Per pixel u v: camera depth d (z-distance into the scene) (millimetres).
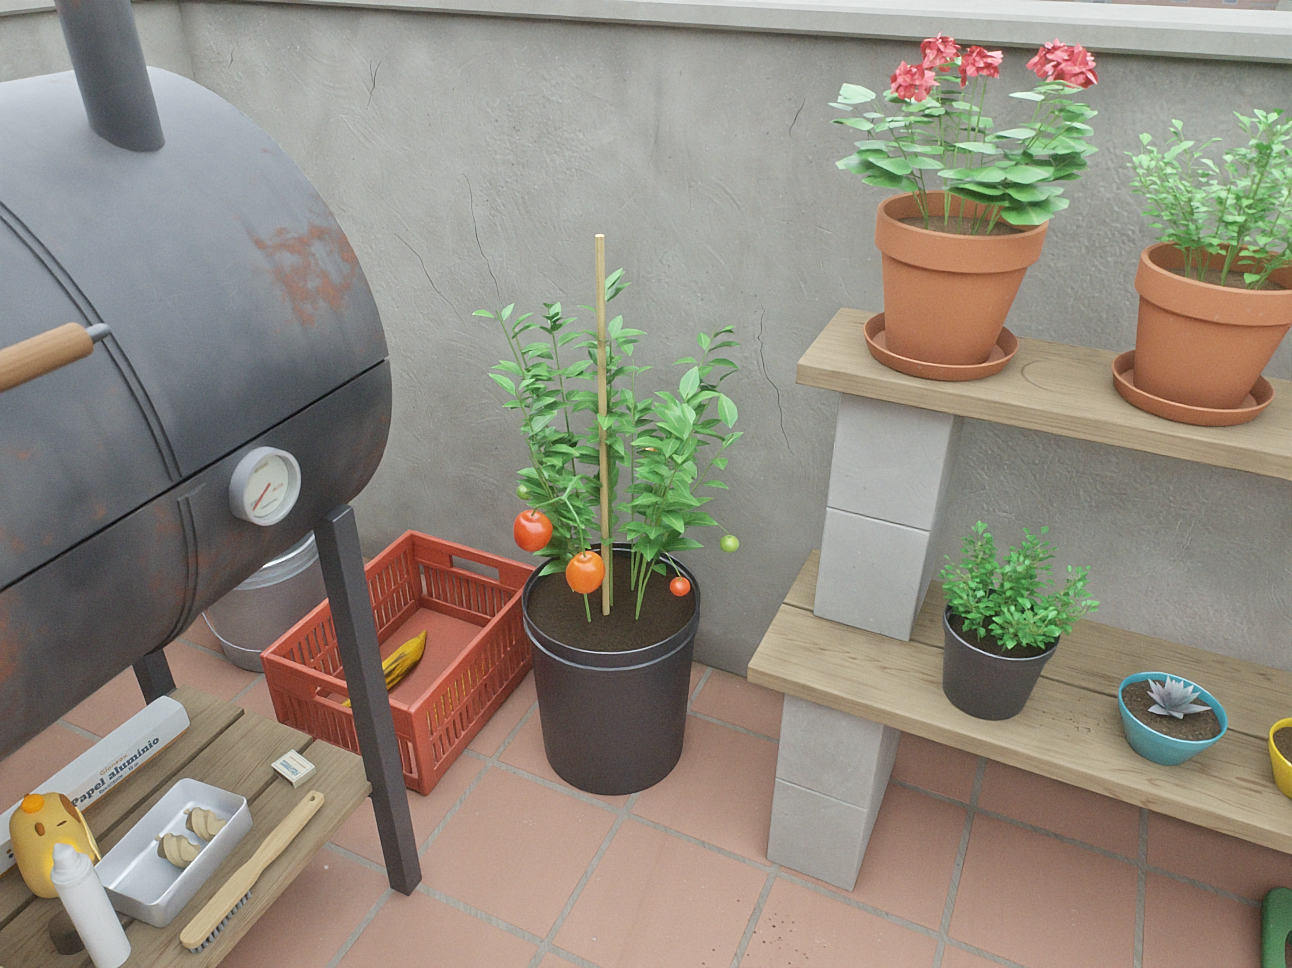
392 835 1413
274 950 1411
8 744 814
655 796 1648
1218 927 1444
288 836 1253
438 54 1530
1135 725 1155
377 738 1304
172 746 1422
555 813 1619
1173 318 1017
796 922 1450
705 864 1535
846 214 1374
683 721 1667
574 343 1685
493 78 1509
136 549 825
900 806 1631
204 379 859
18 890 1219
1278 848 1106
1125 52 1125
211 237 889
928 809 1626
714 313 1541
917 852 1554
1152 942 1423
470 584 1966
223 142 951
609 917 1456
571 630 1534
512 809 1626
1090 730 1225
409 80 1576
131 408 799
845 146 1329
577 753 1604
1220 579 1395
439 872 1523
